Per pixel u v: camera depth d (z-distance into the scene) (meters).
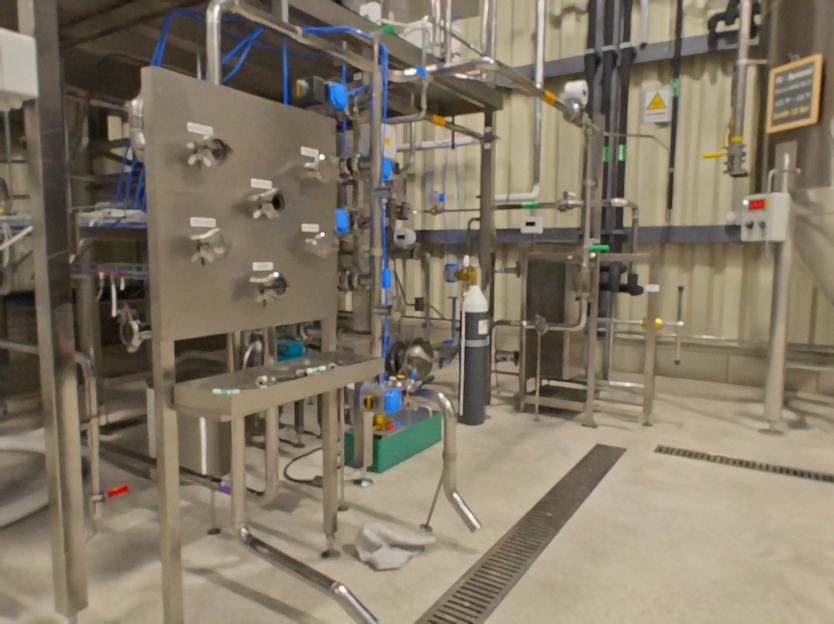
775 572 1.619
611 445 2.674
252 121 1.330
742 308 3.987
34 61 1.135
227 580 1.562
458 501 1.731
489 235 2.973
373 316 1.833
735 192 3.934
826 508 2.027
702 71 3.998
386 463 2.338
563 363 3.044
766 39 2.865
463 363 2.936
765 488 2.196
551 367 3.110
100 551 1.708
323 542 1.769
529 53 4.647
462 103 3.030
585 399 3.194
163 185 1.152
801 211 2.708
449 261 5.145
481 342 2.908
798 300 3.796
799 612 1.439
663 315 4.241
